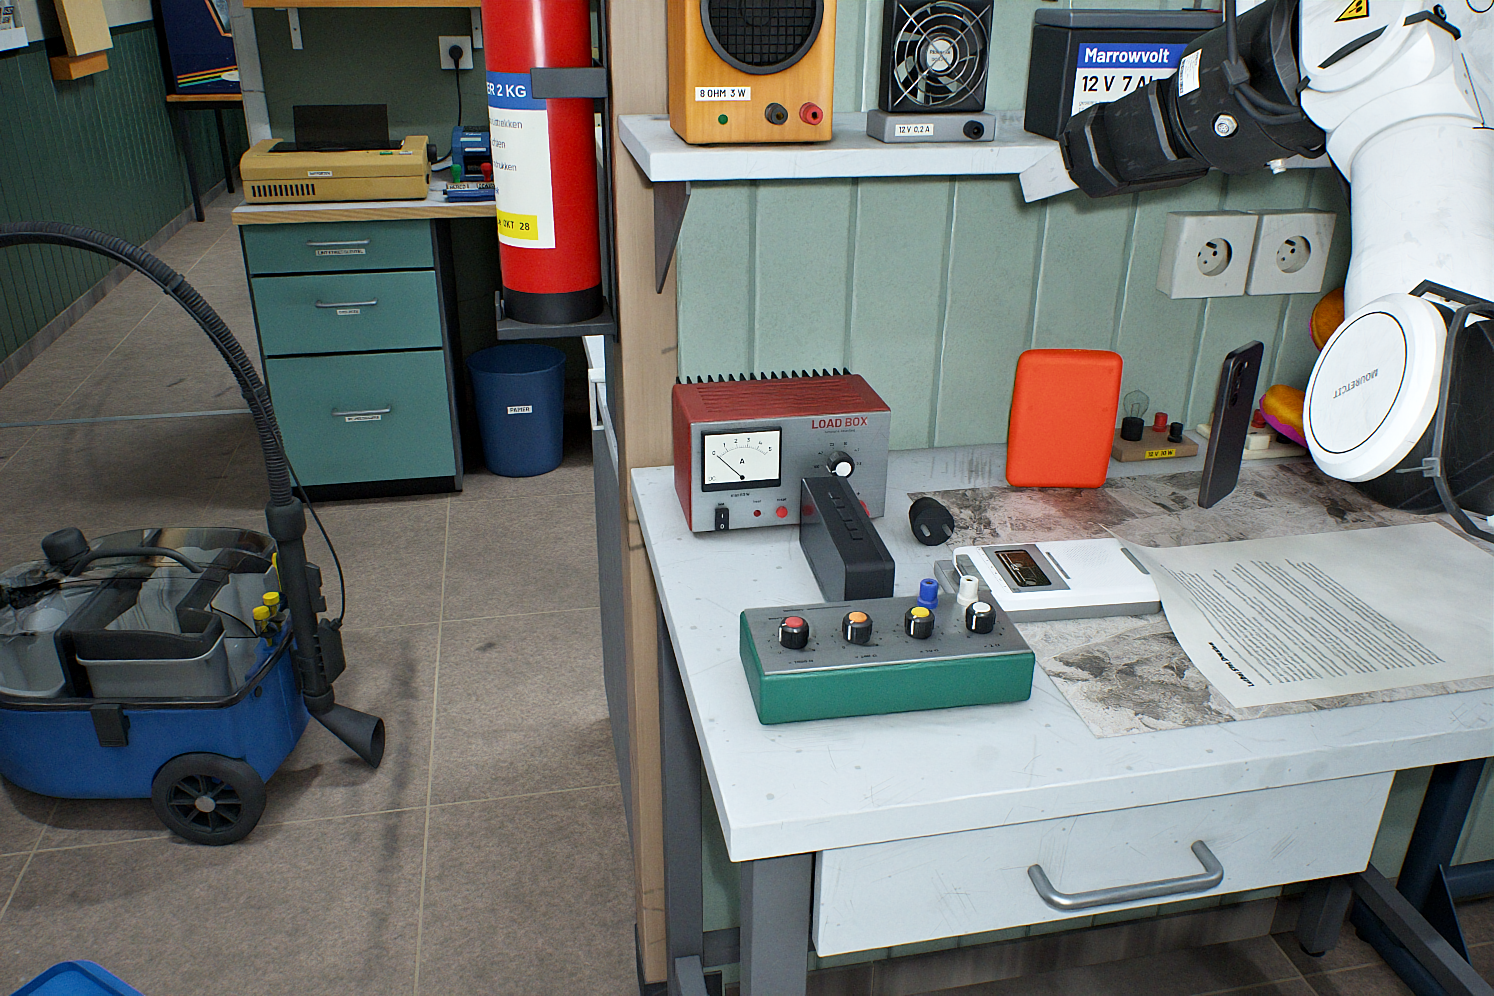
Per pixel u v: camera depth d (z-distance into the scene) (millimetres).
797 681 762
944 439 1238
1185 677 837
